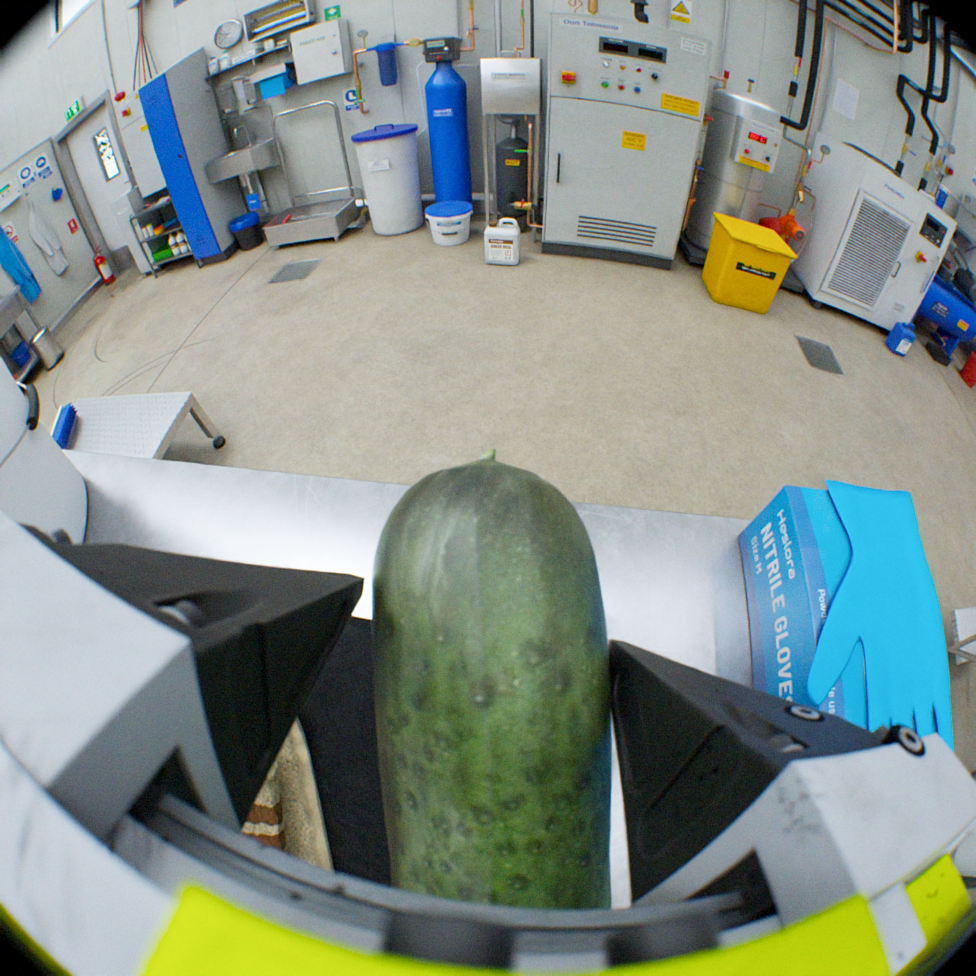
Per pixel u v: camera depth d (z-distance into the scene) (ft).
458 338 5.954
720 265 6.079
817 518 0.629
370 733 0.655
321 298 6.860
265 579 0.208
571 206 6.369
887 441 4.848
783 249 5.285
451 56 4.841
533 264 7.181
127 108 4.399
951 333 5.993
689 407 5.148
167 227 7.852
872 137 3.985
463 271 7.077
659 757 0.180
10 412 0.575
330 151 7.496
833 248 5.513
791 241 7.057
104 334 7.569
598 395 5.264
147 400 4.280
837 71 3.021
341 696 0.690
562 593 0.240
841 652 0.485
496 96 5.096
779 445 4.798
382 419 5.139
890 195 3.829
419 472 4.692
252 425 5.212
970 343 6.763
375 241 8.104
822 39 2.464
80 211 7.308
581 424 5.004
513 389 5.343
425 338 5.986
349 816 0.567
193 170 6.143
